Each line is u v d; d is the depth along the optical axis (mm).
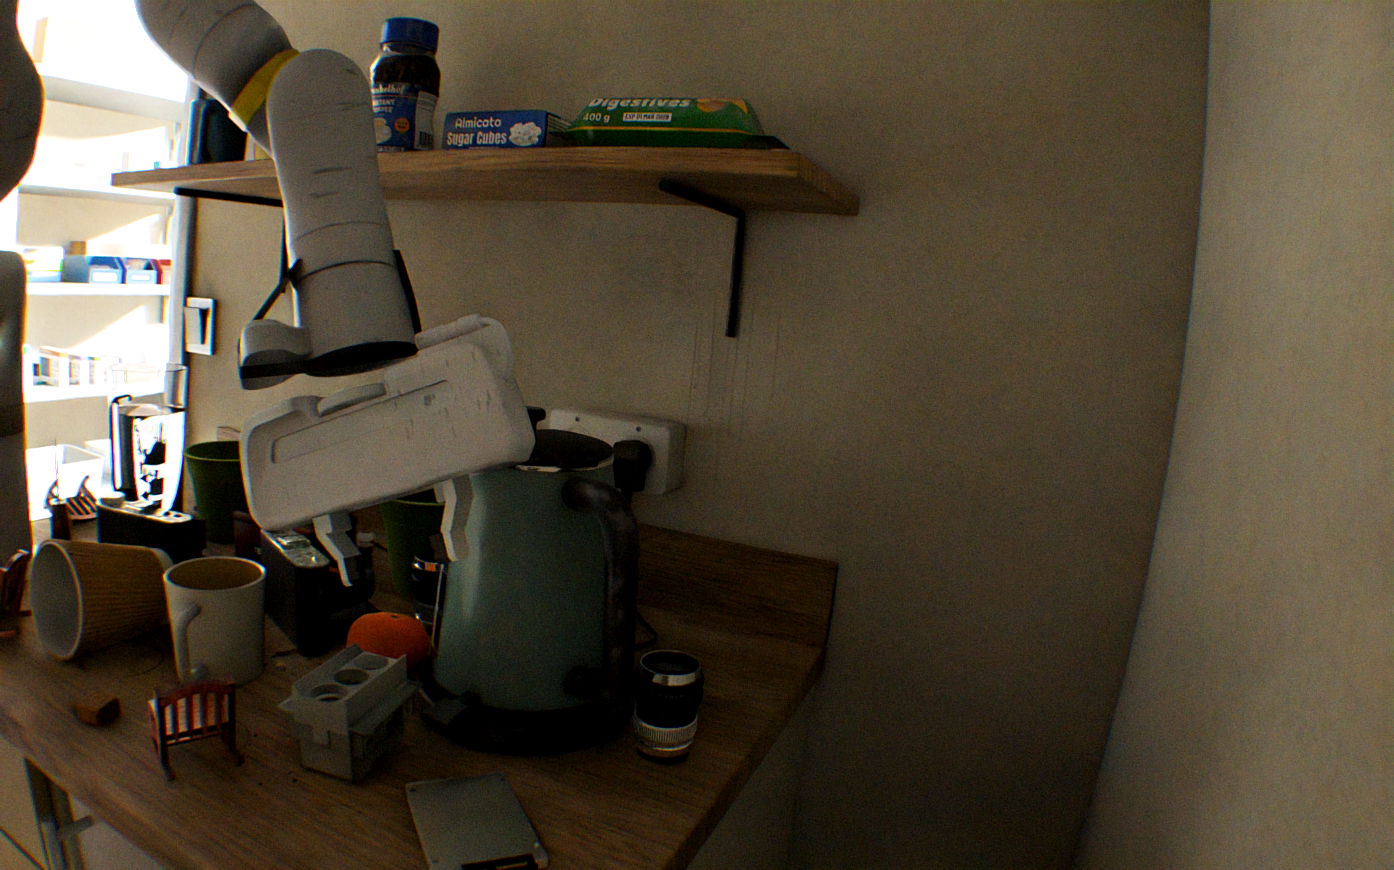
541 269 931
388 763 545
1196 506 567
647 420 873
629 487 838
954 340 771
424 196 945
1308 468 343
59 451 2311
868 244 792
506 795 516
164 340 2573
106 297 2487
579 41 885
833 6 777
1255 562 403
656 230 873
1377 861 202
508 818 491
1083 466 736
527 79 915
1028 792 780
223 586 655
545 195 860
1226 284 552
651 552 900
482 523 584
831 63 785
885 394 801
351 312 470
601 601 617
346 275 475
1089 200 709
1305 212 379
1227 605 442
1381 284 277
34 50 1863
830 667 849
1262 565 390
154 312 2682
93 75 1945
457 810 491
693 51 837
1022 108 722
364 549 953
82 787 456
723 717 674
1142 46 672
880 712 833
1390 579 241
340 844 448
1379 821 208
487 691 585
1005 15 716
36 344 2264
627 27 862
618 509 546
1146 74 675
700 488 884
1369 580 258
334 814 476
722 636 847
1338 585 286
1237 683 393
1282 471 382
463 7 940
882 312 794
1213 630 462
